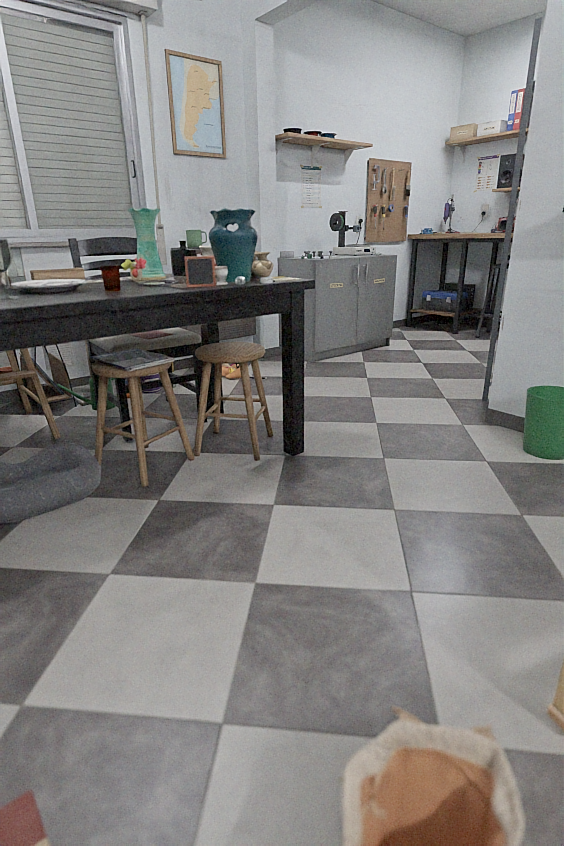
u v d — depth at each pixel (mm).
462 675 1090
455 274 5211
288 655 1150
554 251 2096
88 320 1479
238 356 2010
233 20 3195
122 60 2899
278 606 1303
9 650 1179
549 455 2098
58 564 1487
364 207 4357
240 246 1803
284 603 1313
